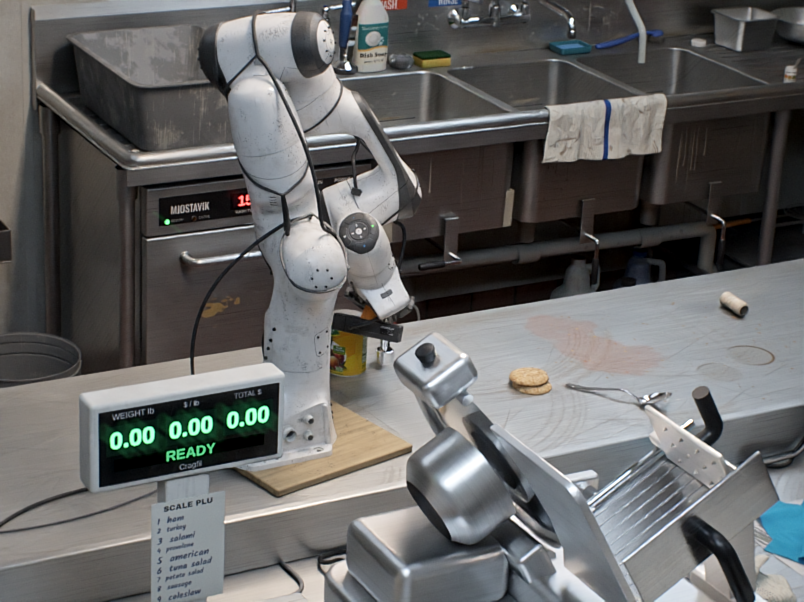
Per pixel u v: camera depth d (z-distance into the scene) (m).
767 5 6.135
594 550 2.432
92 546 2.743
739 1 6.075
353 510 2.932
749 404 3.521
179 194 4.662
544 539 2.683
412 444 3.300
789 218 6.271
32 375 5.029
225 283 4.812
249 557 2.870
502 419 3.409
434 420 2.785
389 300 3.366
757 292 4.043
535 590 2.638
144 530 2.977
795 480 3.247
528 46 5.755
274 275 3.104
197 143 4.736
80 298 5.154
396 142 4.876
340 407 3.390
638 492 2.617
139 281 4.736
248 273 4.833
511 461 2.543
